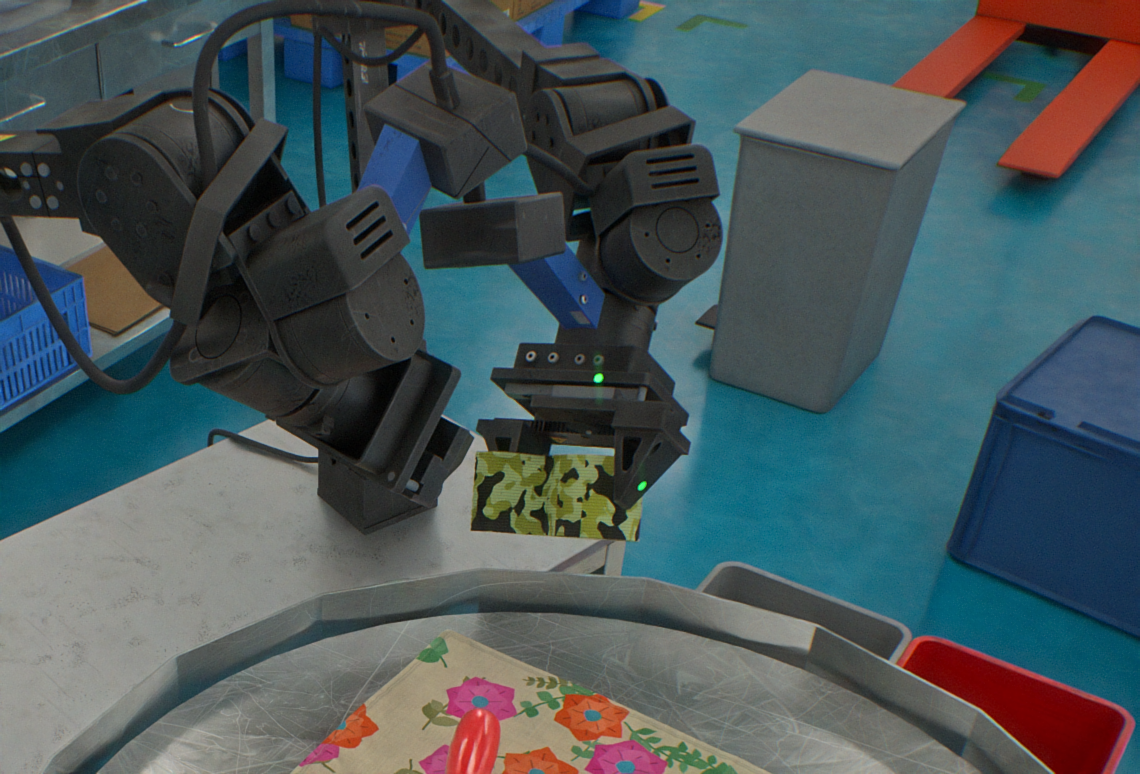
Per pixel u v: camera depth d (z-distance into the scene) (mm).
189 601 1433
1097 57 4281
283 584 1452
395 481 745
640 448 851
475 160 693
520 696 1206
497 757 1153
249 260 661
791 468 2823
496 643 1259
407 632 1271
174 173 651
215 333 702
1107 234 3585
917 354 3150
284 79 4442
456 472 1600
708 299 3348
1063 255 3501
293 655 1249
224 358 694
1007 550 2525
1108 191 3776
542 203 783
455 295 3373
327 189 3827
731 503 2736
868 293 2823
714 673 1227
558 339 900
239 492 1574
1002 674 1709
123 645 1384
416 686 1217
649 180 821
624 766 1144
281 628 1245
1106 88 4093
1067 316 3272
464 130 680
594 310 875
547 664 1238
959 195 3765
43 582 1458
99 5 2460
